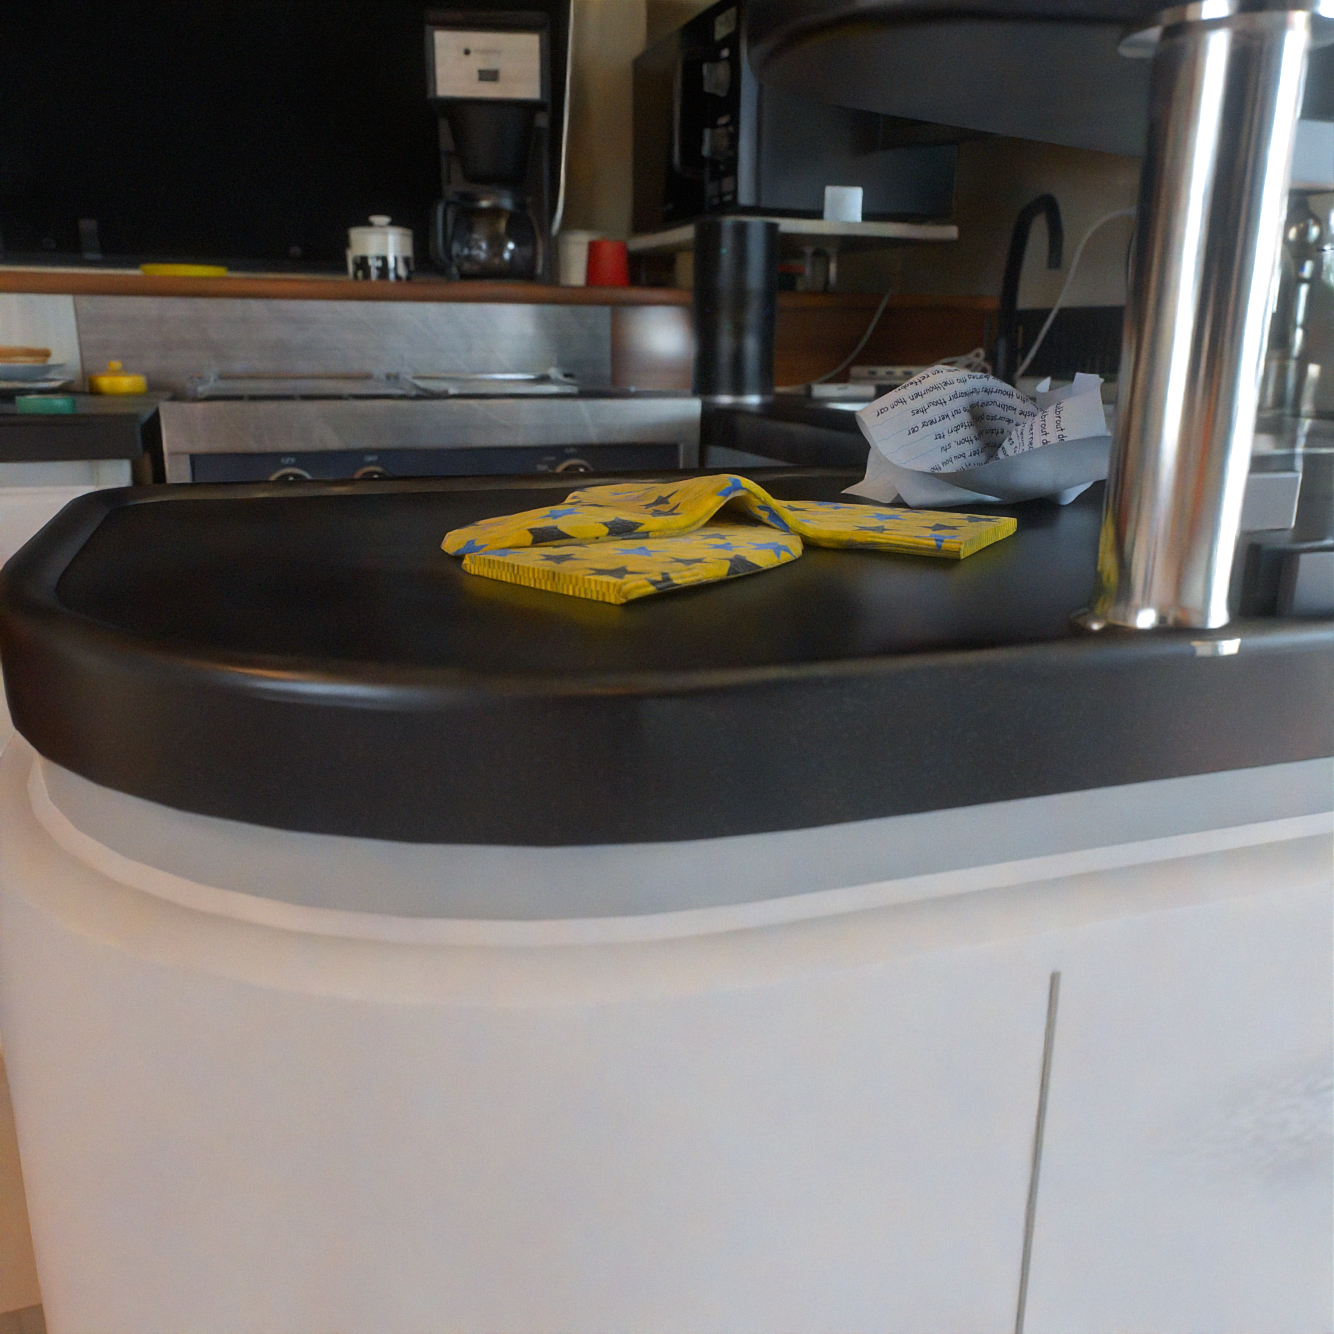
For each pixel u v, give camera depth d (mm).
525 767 241
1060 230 1312
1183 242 264
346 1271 266
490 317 1567
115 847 293
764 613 318
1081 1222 306
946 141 1358
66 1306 327
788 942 263
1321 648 293
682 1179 261
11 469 968
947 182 1506
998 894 285
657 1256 265
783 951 261
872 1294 287
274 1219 267
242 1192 268
